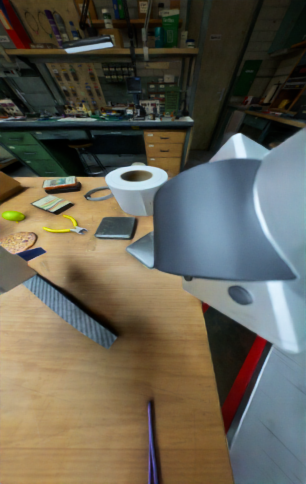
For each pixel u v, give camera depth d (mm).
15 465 105
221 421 118
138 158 2577
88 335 153
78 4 1284
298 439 179
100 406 124
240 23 1482
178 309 179
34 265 225
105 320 171
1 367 142
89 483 100
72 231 280
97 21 1358
